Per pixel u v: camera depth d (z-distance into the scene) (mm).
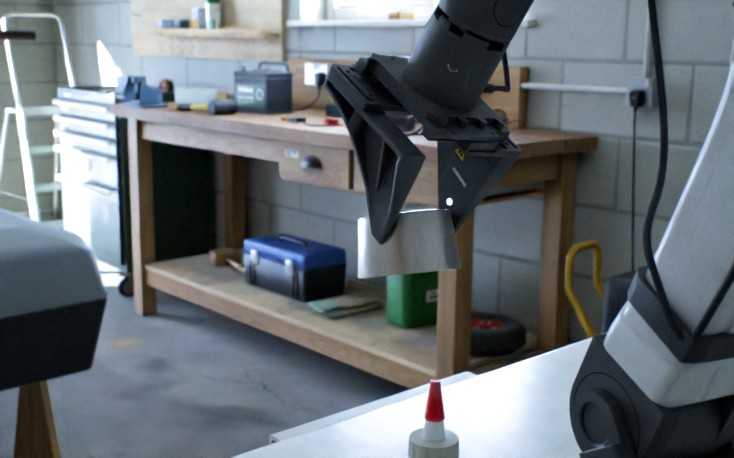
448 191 734
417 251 681
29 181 5088
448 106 666
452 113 663
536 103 3133
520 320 3296
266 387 3327
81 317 2074
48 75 5784
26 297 1982
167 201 4441
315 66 3813
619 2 2859
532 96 3142
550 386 954
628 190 2912
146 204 4072
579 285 3093
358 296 3525
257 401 3199
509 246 3292
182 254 4535
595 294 3050
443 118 649
